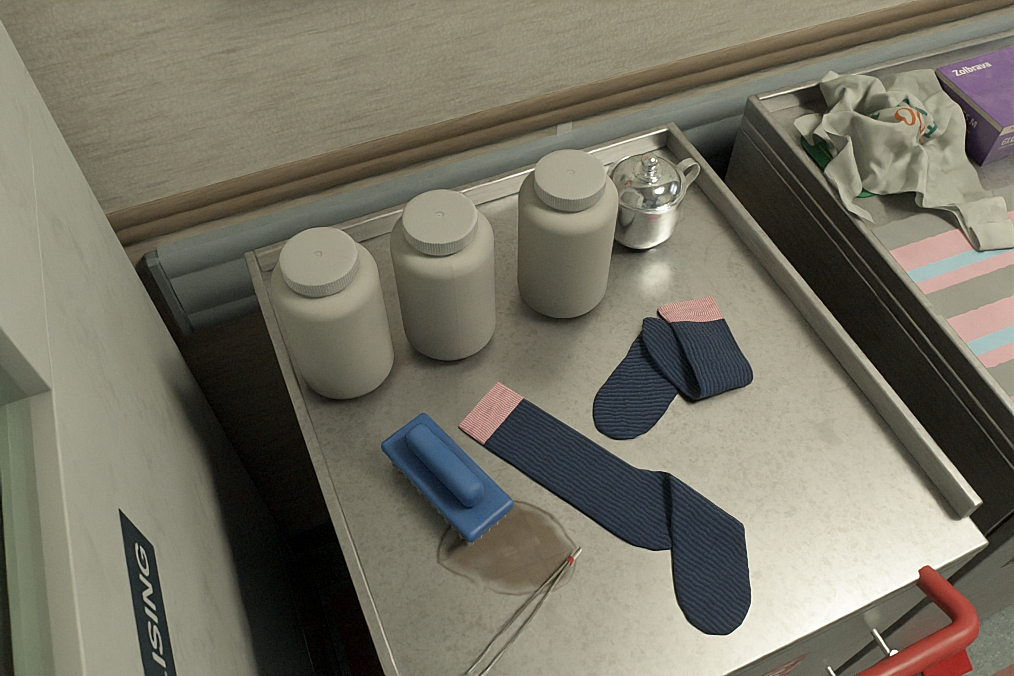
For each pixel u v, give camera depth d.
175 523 0.735
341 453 0.822
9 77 0.652
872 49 1.211
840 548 0.761
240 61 0.851
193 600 0.706
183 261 0.999
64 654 0.428
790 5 1.082
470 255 0.765
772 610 0.729
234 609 0.869
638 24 1.012
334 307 0.733
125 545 0.564
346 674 1.618
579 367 0.879
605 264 0.860
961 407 0.876
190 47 0.818
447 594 0.740
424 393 0.861
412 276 0.769
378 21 0.876
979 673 1.605
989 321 0.909
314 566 1.744
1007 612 1.674
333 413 0.848
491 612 0.730
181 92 0.852
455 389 0.864
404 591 0.742
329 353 0.775
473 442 0.828
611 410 0.843
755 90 1.158
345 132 0.971
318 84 0.908
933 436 0.933
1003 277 0.945
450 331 0.827
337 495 0.766
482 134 1.045
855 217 0.960
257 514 1.302
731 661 0.704
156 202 0.939
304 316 0.734
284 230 1.023
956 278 0.945
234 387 1.254
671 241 0.980
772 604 0.732
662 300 0.929
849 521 0.777
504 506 0.749
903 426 0.812
